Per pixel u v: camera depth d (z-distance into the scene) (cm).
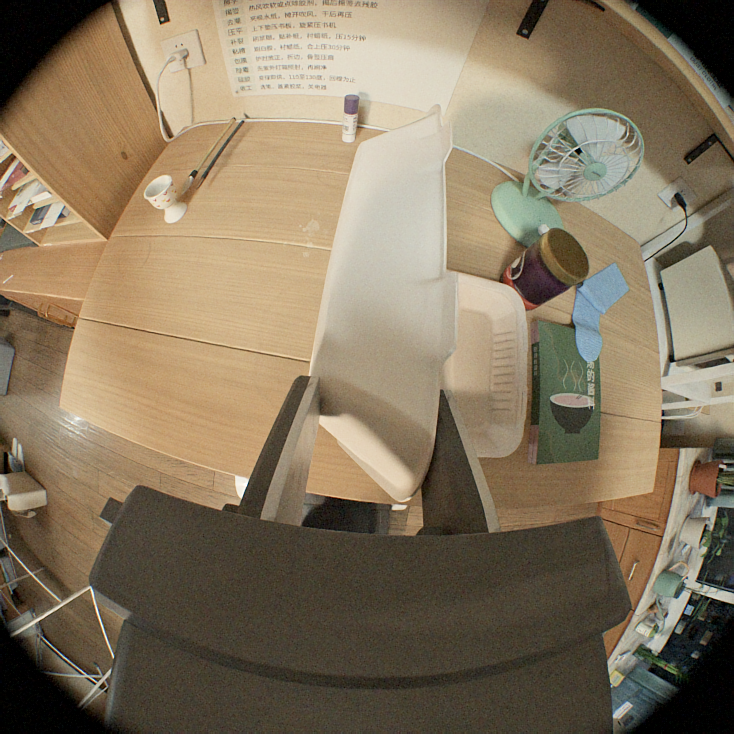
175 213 34.6
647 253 48.6
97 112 18.6
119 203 35.9
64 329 96.0
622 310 42.9
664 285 45.2
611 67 14.6
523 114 32.3
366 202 11.5
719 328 28.3
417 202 10.5
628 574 69.6
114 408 30.0
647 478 37.6
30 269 32.8
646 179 31.4
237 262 35.6
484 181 43.4
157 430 30.5
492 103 32.3
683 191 26.6
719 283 27.2
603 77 17.3
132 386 30.9
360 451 10.4
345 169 40.3
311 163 39.9
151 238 34.7
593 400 36.1
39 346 91.2
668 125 17.0
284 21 19.6
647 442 38.8
